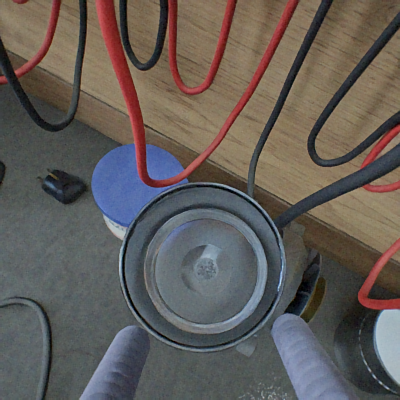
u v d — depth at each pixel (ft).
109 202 1.251
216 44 0.996
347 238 1.435
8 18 1.340
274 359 1.368
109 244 1.450
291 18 0.841
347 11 0.772
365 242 1.400
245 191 1.513
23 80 1.650
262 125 1.160
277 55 0.935
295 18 0.836
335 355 1.422
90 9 1.113
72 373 1.210
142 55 1.165
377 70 0.842
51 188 1.418
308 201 0.546
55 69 1.459
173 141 1.480
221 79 1.088
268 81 1.013
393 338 1.317
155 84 1.246
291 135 1.135
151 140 1.542
